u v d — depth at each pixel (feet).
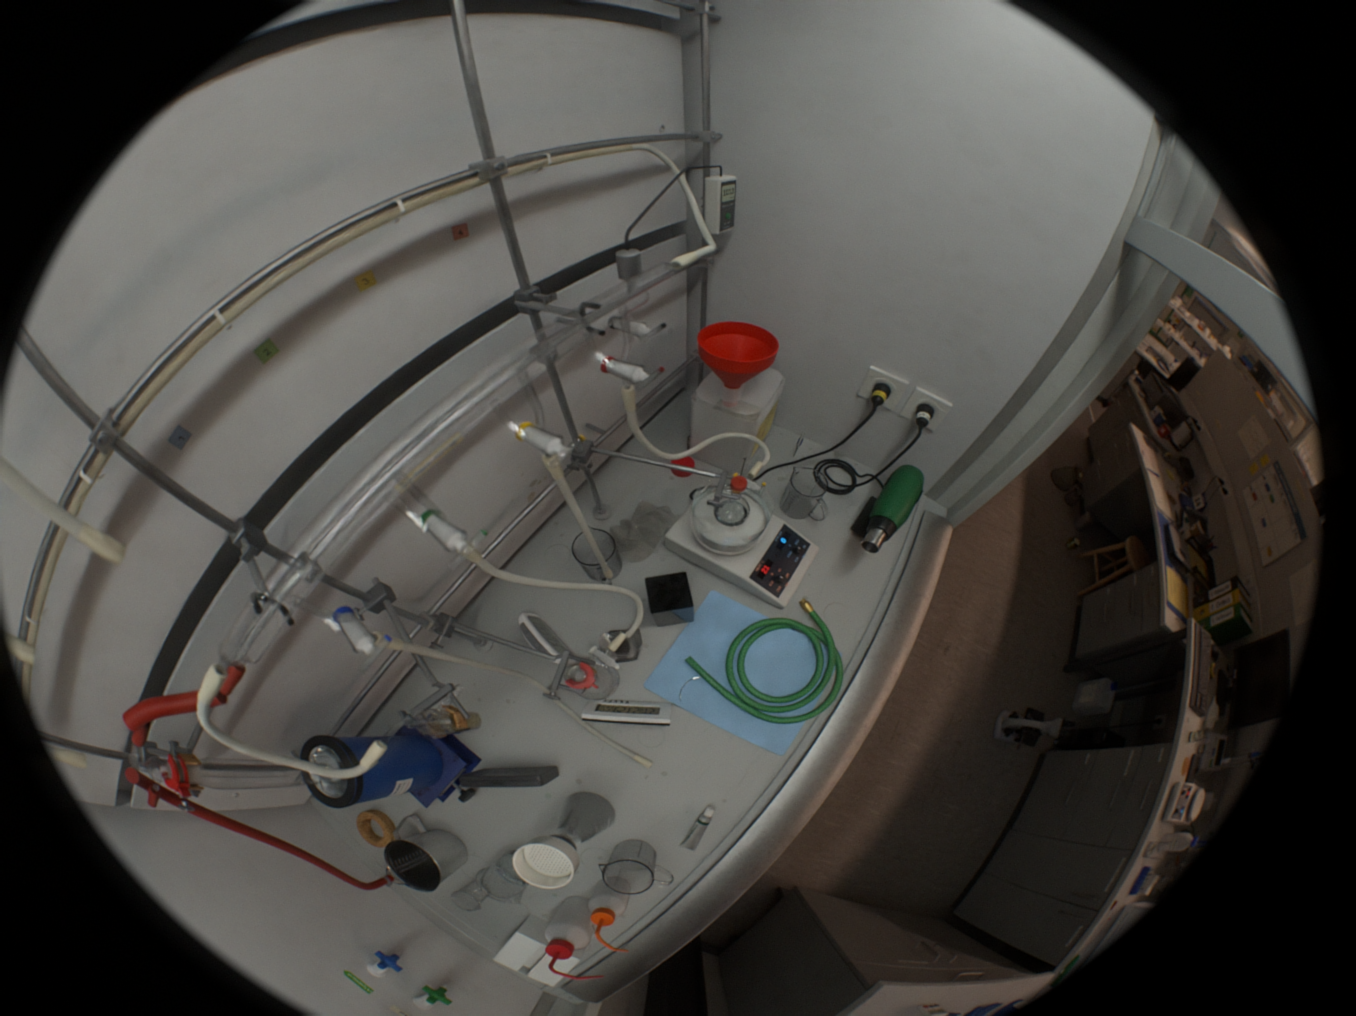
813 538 2.640
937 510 2.701
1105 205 0.480
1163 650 2.257
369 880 1.184
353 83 0.294
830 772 1.724
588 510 2.843
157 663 0.627
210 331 0.510
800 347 2.429
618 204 1.462
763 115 1.135
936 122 0.726
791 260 1.903
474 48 0.412
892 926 1.805
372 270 0.851
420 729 1.818
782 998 0.988
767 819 1.616
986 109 0.505
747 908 2.892
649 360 2.593
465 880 1.389
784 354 2.561
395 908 1.059
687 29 0.718
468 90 0.477
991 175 0.798
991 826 2.928
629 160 1.290
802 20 0.483
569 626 2.388
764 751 1.908
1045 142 0.454
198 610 0.837
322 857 1.095
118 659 0.379
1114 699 3.366
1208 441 2.537
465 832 1.608
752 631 2.276
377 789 1.135
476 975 0.756
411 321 1.096
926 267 1.447
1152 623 2.428
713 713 2.046
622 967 0.987
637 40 0.682
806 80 0.838
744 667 2.187
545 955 0.921
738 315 2.493
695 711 2.059
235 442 0.742
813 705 2.023
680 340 2.777
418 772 1.462
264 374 0.737
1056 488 6.111
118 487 0.386
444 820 1.642
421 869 1.279
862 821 3.494
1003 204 0.883
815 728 1.937
